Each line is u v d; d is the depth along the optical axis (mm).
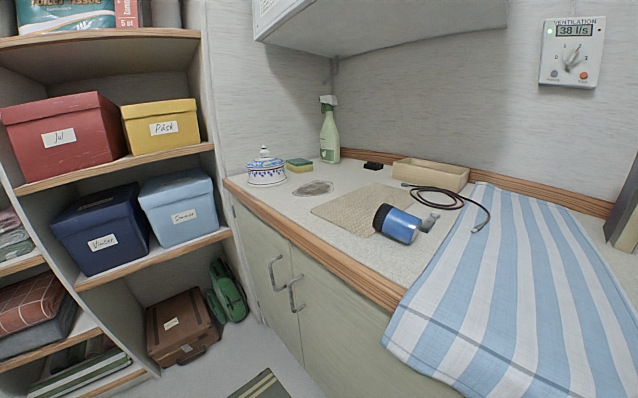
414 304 154
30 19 222
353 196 405
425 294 160
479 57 362
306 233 287
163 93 709
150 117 468
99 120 372
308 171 623
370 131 715
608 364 55
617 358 54
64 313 416
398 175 506
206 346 816
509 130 367
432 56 452
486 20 283
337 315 315
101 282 440
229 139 586
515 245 207
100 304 495
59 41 237
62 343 364
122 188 618
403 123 601
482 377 95
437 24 351
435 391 177
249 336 907
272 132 678
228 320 995
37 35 198
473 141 448
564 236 202
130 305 728
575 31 177
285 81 644
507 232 238
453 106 461
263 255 545
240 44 502
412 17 341
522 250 195
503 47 310
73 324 436
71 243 382
